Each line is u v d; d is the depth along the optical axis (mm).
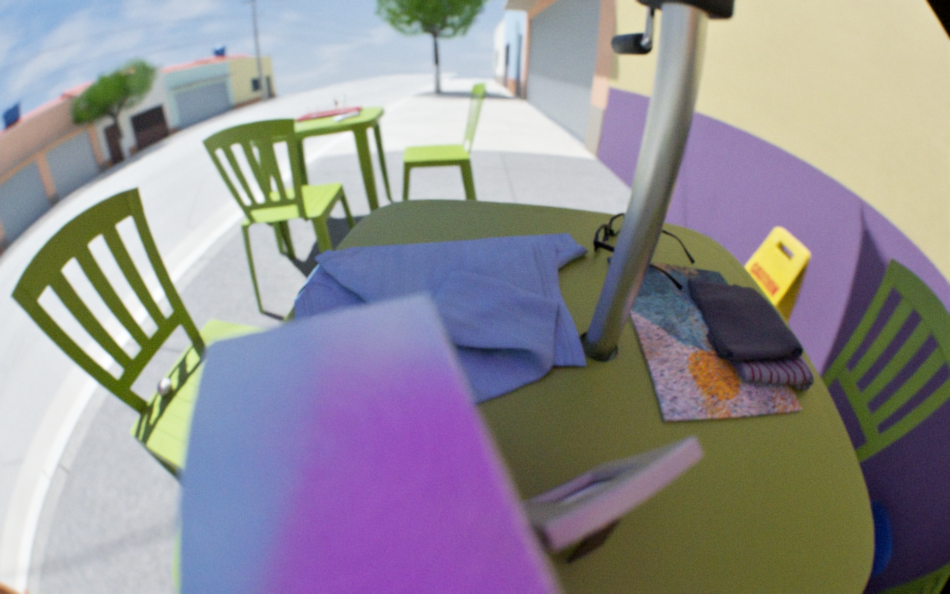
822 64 536
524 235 483
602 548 172
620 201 2462
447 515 75
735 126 1266
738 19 918
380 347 120
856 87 410
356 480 82
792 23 581
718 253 476
